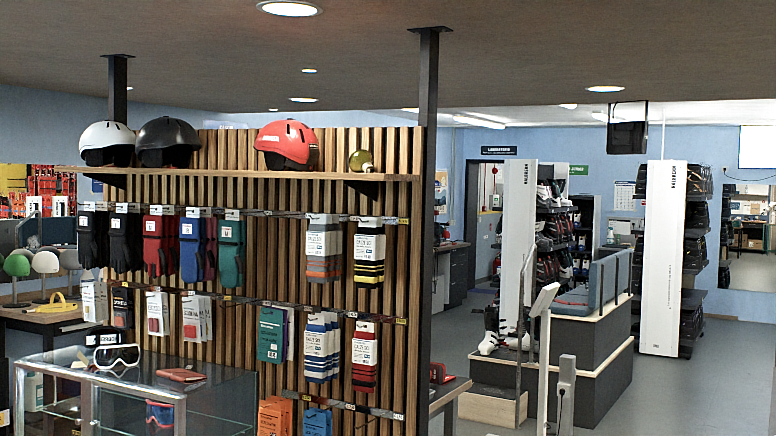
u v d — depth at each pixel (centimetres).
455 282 992.6
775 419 217.8
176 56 342.0
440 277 961.4
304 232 286.9
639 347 761.9
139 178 330.3
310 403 288.8
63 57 353.6
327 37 285.6
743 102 684.7
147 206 326.9
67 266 502.7
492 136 1124.8
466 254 1022.0
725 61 318.7
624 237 1032.3
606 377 558.3
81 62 368.7
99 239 323.5
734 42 275.7
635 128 479.6
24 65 384.6
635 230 763.1
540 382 444.1
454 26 259.0
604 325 555.6
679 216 737.6
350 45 301.9
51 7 244.2
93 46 319.8
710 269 981.4
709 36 265.6
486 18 244.8
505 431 519.2
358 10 237.6
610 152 497.1
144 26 272.6
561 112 829.7
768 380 672.3
